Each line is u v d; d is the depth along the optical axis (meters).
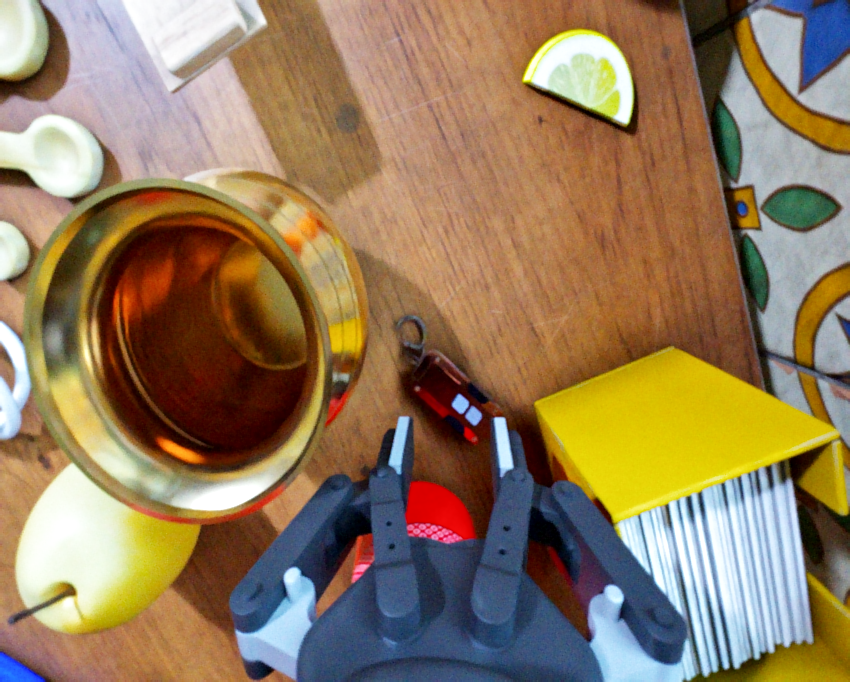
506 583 0.118
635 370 0.252
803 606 0.195
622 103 0.227
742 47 0.246
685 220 0.246
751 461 0.162
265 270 0.245
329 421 0.201
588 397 0.246
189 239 0.222
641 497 0.168
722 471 0.164
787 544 0.188
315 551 0.149
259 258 0.244
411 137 0.234
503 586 0.118
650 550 0.188
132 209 0.138
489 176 0.239
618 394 0.237
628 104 0.227
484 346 0.259
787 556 0.189
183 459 0.167
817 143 0.223
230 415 0.231
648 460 0.184
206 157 0.234
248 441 0.222
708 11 0.260
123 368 0.173
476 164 0.238
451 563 0.136
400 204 0.241
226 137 0.232
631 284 0.253
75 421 0.151
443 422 0.268
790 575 0.191
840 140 0.212
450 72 0.228
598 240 0.247
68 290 0.144
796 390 0.300
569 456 0.208
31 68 0.217
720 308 0.257
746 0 0.233
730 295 0.256
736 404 0.193
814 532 0.335
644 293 0.254
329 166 0.236
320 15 0.221
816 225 0.241
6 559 0.281
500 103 0.231
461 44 0.225
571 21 0.224
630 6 0.223
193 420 0.218
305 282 0.138
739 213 0.293
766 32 0.229
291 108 0.230
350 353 0.190
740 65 0.251
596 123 0.235
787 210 0.255
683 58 0.229
